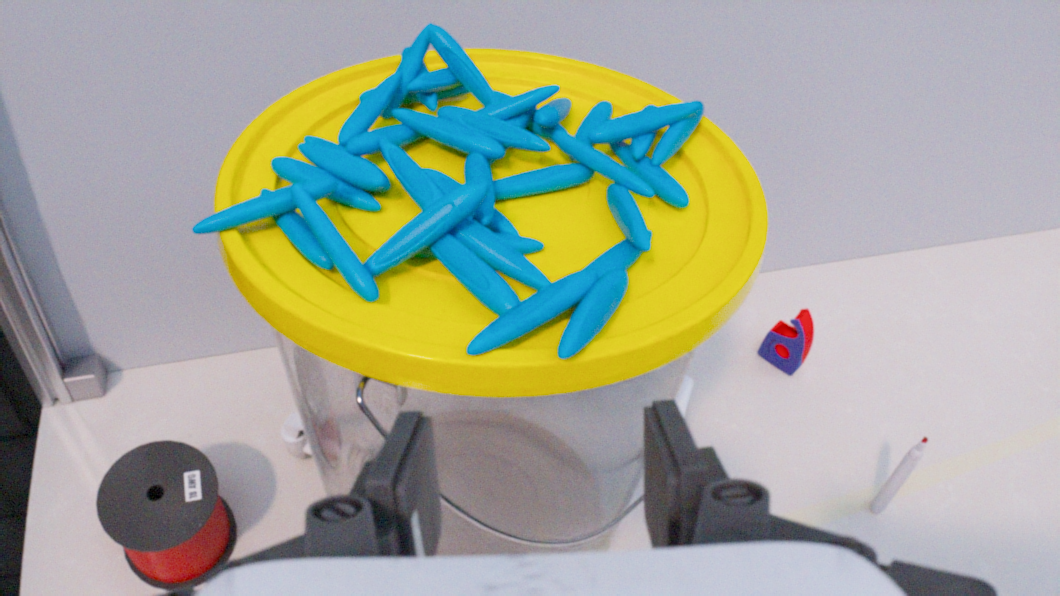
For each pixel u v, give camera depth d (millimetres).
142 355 776
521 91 528
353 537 120
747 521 118
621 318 353
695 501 134
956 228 1065
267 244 374
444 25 632
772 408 816
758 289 965
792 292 966
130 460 611
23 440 957
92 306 711
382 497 136
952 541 692
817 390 840
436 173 415
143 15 537
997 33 812
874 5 738
